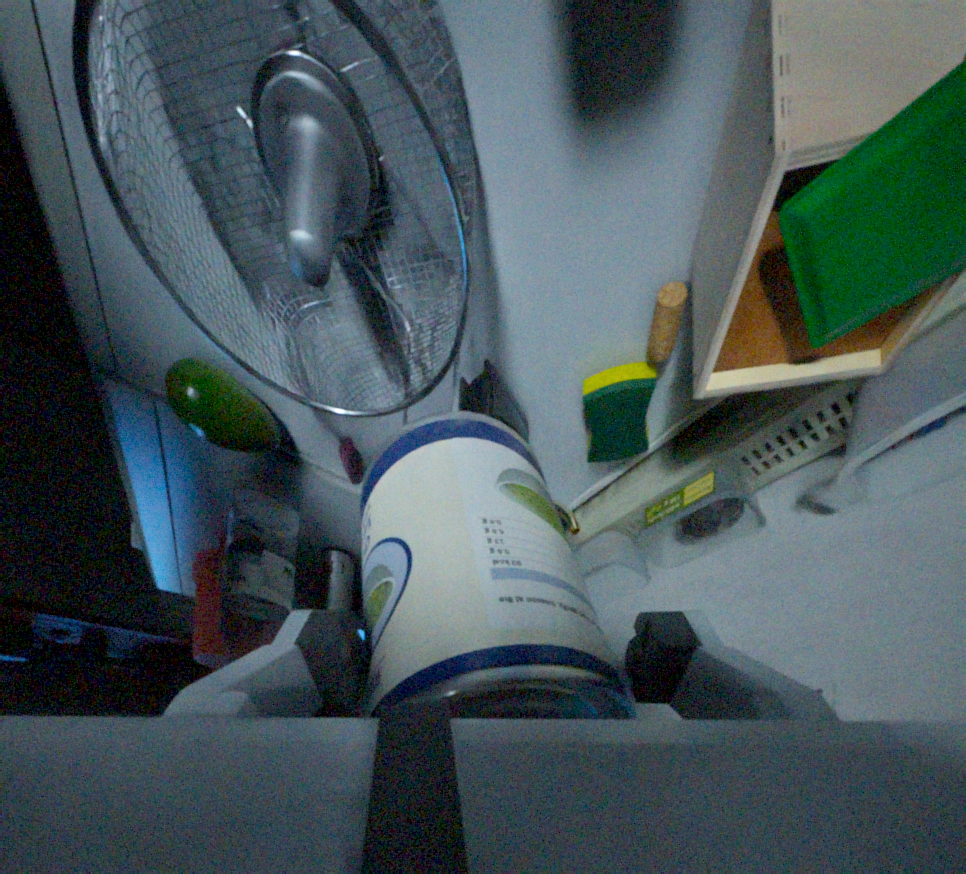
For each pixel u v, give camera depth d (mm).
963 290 295
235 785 53
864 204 193
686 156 266
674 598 578
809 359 281
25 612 1132
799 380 284
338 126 248
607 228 301
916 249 208
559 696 96
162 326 379
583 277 331
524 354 391
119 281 346
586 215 295
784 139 184
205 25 221
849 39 183
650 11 217
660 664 92
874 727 60
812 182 190
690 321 358
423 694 85
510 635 87
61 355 1228
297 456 525
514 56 232
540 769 55
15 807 52
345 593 733
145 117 259
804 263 219
